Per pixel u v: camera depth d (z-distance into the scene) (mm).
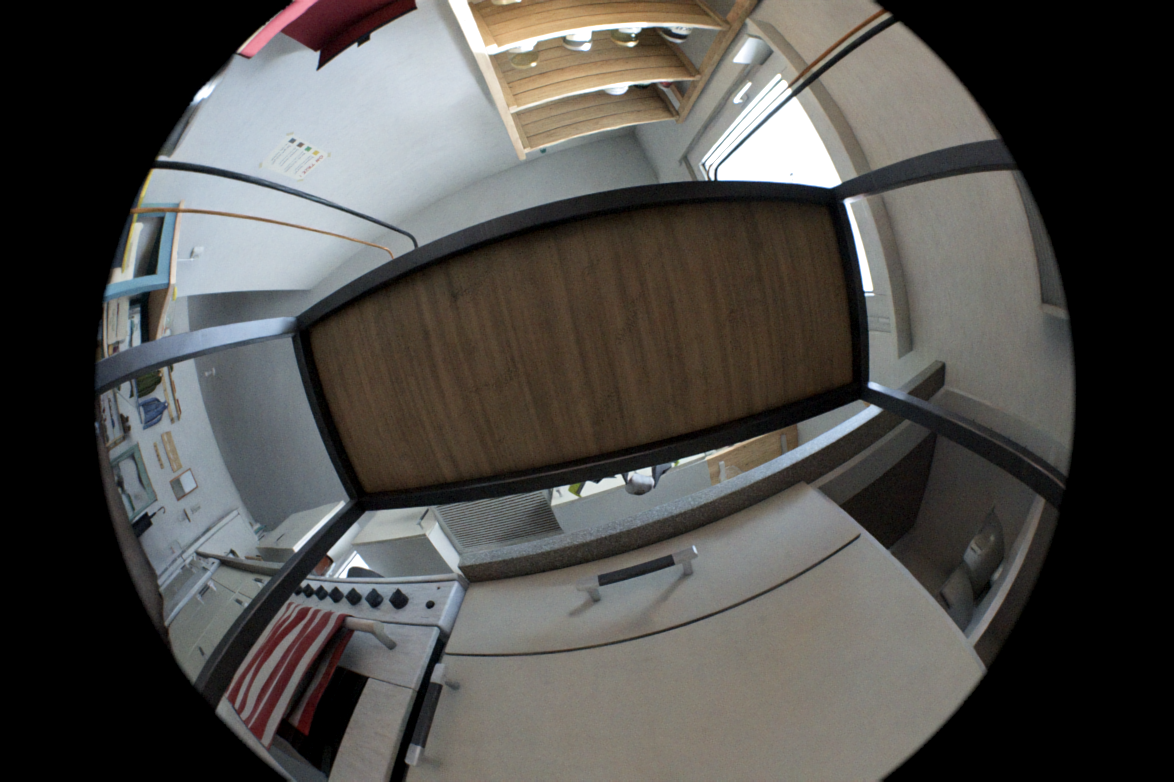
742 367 383
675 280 354
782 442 1201
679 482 1059
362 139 753
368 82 457
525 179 1680
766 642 199
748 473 427
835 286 350
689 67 615
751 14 236
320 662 192
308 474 2244
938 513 378
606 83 666
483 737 160
